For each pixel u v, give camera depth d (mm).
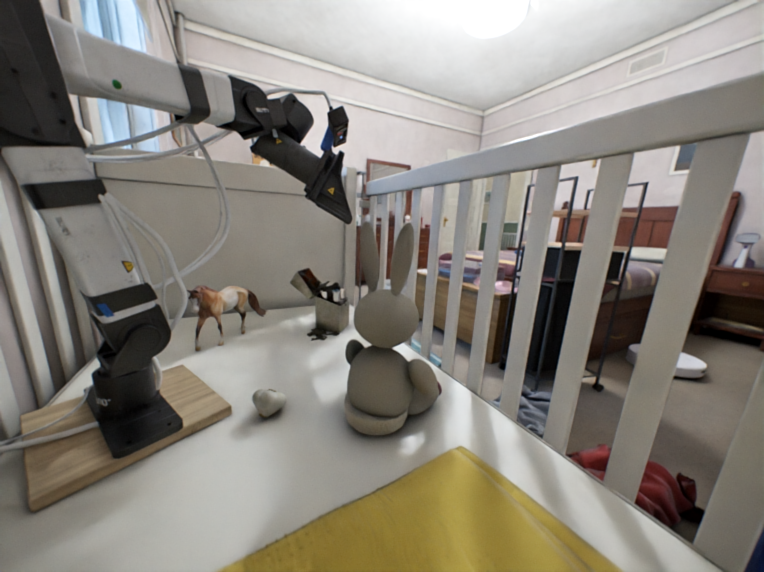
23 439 347
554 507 303
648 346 343
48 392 506
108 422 365
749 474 282
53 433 357
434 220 682
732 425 1286
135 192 756
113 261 346
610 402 1419
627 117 340
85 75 299
